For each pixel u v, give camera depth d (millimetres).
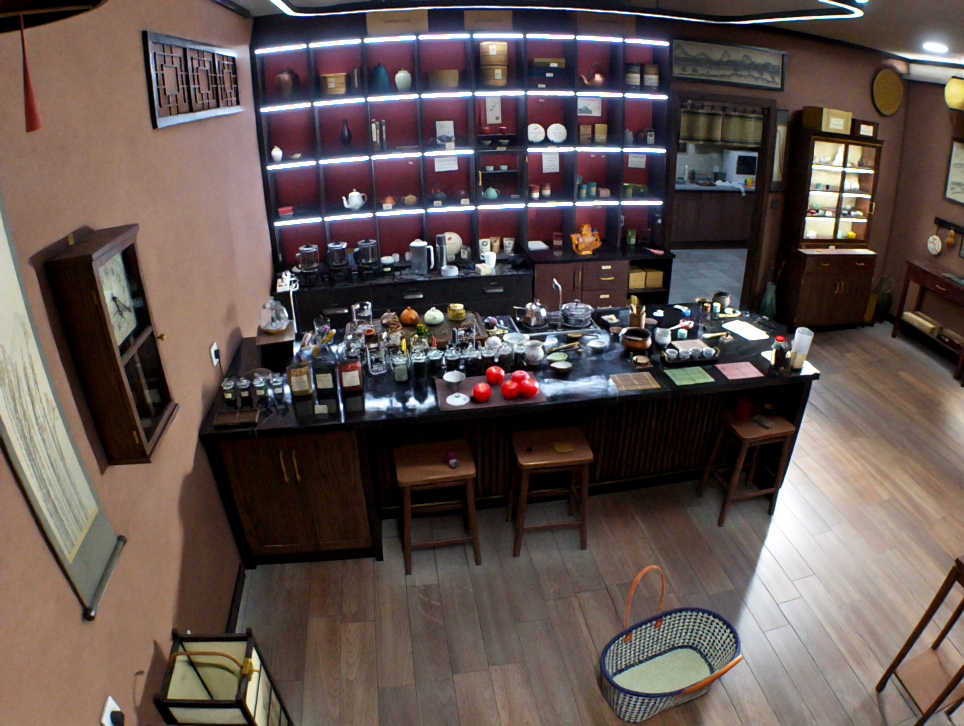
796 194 4579
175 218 2199
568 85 3915
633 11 2718
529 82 3890
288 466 2486
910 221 4703
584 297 4408
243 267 3321
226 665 1717
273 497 2560
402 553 2843
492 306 4293
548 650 2280
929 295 4585
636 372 2659
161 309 2021
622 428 2995
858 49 4110
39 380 1172
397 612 2504
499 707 2047
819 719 1786
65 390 1308
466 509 2812
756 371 2613
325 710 2044
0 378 1014
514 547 2776
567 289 4363
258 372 2768
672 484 3211
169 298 2108
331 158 3951
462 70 4016
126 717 1306
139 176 1829
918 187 4507
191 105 2339
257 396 2591
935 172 4243
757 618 2299
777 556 2619
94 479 1411
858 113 4425
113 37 1540
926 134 4247
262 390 2544
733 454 3193
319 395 2580
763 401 3022
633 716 1896
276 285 4187
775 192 4720
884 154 4631
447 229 4564
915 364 4341
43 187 1213
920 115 4262
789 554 2619
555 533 2925
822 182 4694
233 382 2721
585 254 4333
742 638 2214
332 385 2577
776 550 2657
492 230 4609
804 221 4581
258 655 1695
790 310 4899
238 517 2584
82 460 1338
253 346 3085
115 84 1592
